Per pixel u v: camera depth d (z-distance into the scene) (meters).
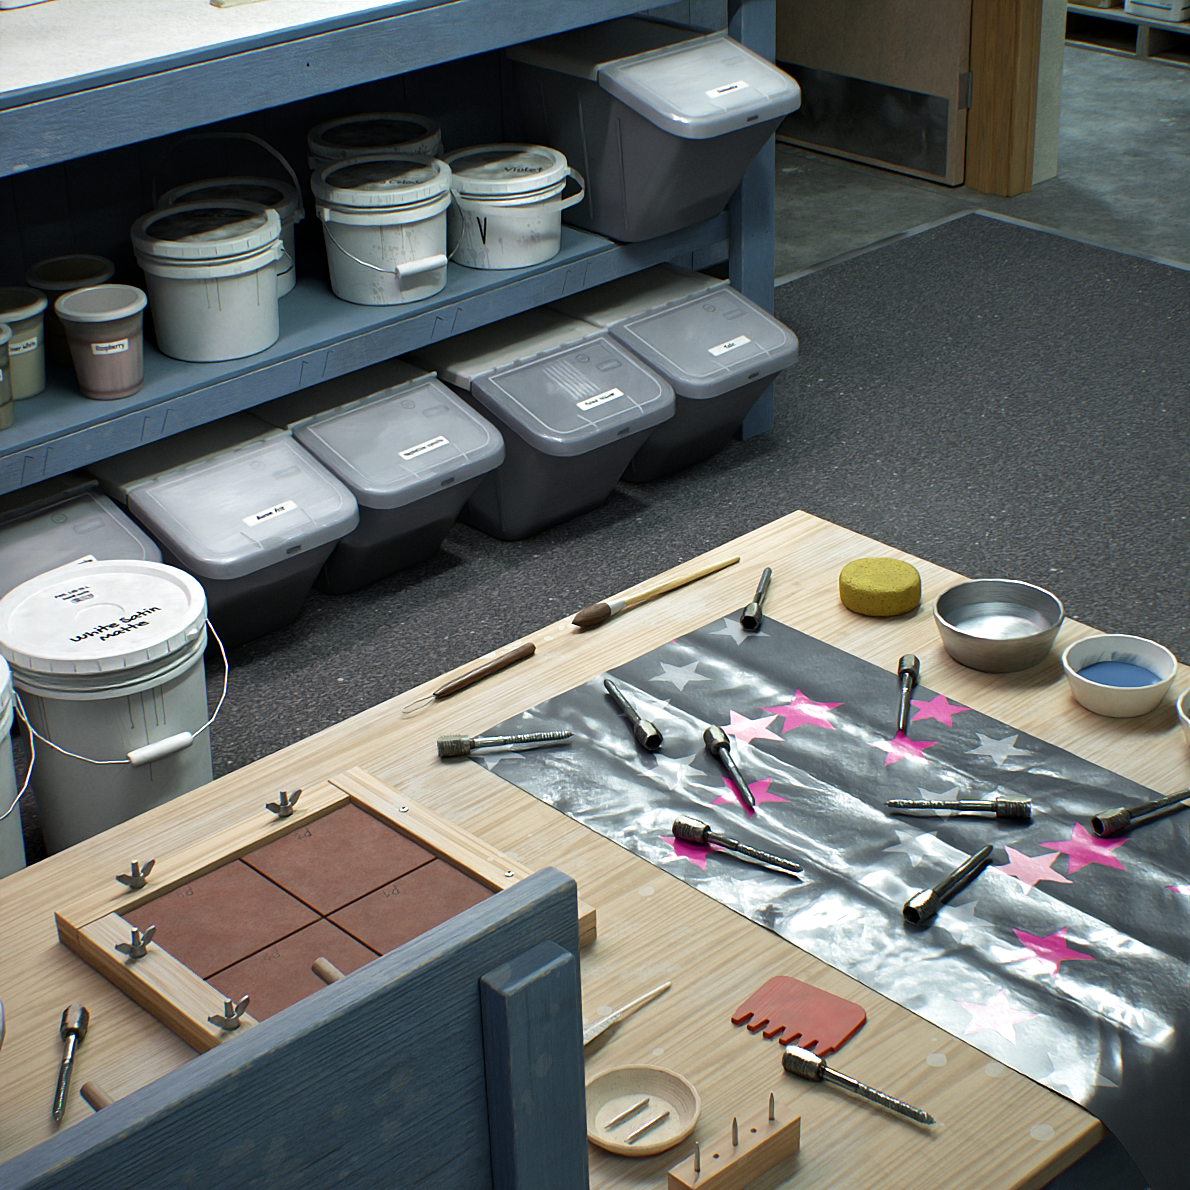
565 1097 1.012
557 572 4.003
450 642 3.791
